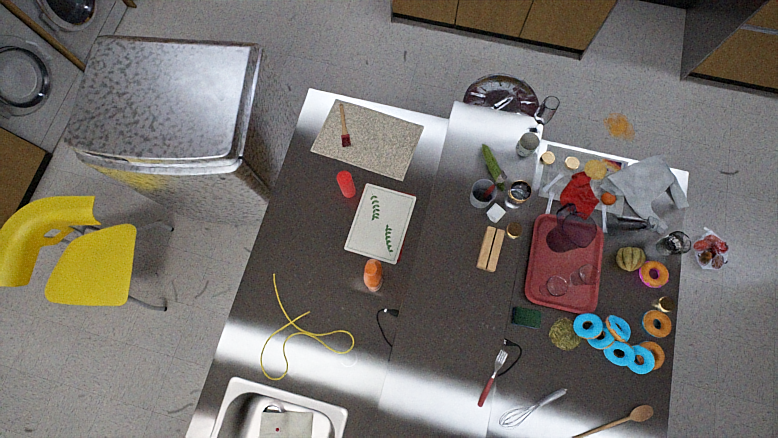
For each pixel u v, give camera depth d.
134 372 2.398
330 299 1.577
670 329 1.486
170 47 1.830
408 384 1.353
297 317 1.562
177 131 1.719
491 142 1.574
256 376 1.509
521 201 1.423
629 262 1.512
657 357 1.467
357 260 1.615
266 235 1.650
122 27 3.044
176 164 1.733
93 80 1.794
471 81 2.856
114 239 2.202
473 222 1.492
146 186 1.974
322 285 1.592
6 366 2.424
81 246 2.192
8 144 2.429
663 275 1.538
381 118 1.771
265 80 1.985
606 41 2.915
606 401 1.460
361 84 2.870
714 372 2.325
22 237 1.972
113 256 2.186
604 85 2.823
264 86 1.978
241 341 1.544
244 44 1.837
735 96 2.778
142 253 2.586
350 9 3.039
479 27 2.824
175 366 2.402
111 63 1.815
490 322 1.398
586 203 1.650
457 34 2.960
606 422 1.442
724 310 2.413
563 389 1.456
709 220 2.557
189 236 2.608
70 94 2.794
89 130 1.730
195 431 1.465
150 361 2.412
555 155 1.712
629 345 1.437
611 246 1.606
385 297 1.574
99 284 2.154
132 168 1.780
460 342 1.384
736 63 2.563
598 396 1.465
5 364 2.427
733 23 2.377
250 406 1.645
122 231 2.216
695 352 2.356
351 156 1.728
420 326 1.400
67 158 2.772
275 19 3.031
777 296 2.427
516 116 1.601
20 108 2.504
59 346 2.447
